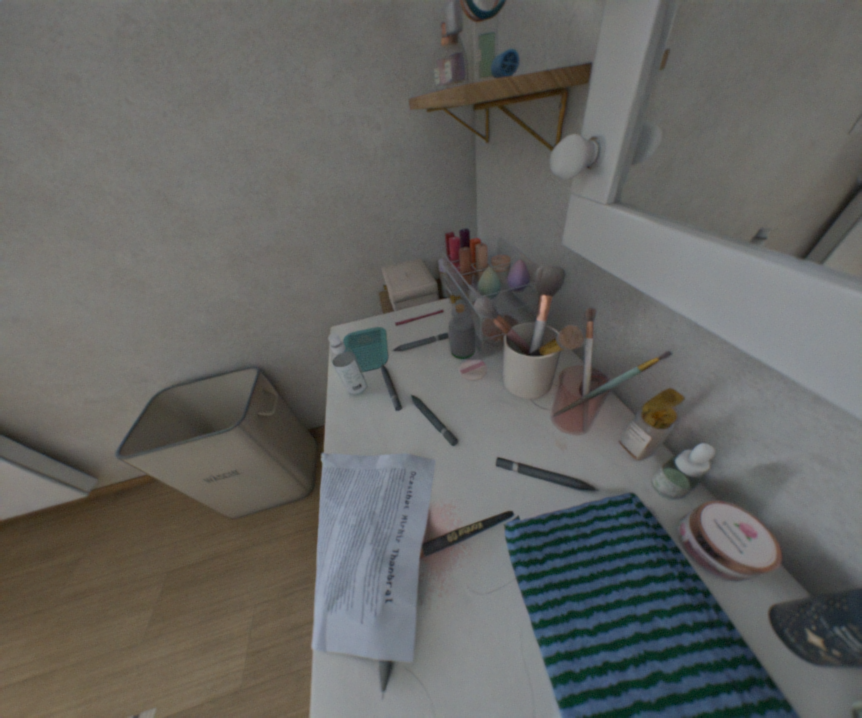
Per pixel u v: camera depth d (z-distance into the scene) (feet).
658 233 0.981
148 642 2.961
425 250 3.084
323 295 3.136
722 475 1.134
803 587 0.961
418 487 1.276
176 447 2.698
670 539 0.986
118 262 2.492
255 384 3.155
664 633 0.808
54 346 2.811
